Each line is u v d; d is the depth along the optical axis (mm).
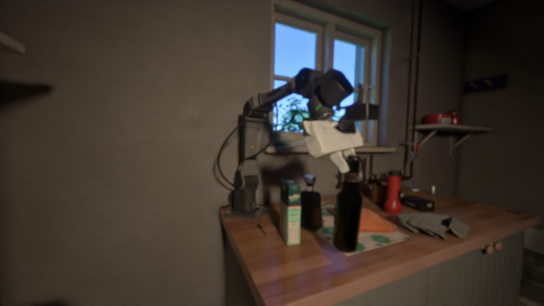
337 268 467
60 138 644
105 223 704
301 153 1010
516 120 1307
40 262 642
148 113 737
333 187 1106
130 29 701
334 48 1128
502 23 1363
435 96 1433
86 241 685
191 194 812
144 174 743
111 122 694
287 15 1059
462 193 1564
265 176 938
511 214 857
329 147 397
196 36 786
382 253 534
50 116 631
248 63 875
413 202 900
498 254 769
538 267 945
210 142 830
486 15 1435
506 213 869
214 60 818
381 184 1023
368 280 441
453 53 1491
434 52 1399
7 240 609
